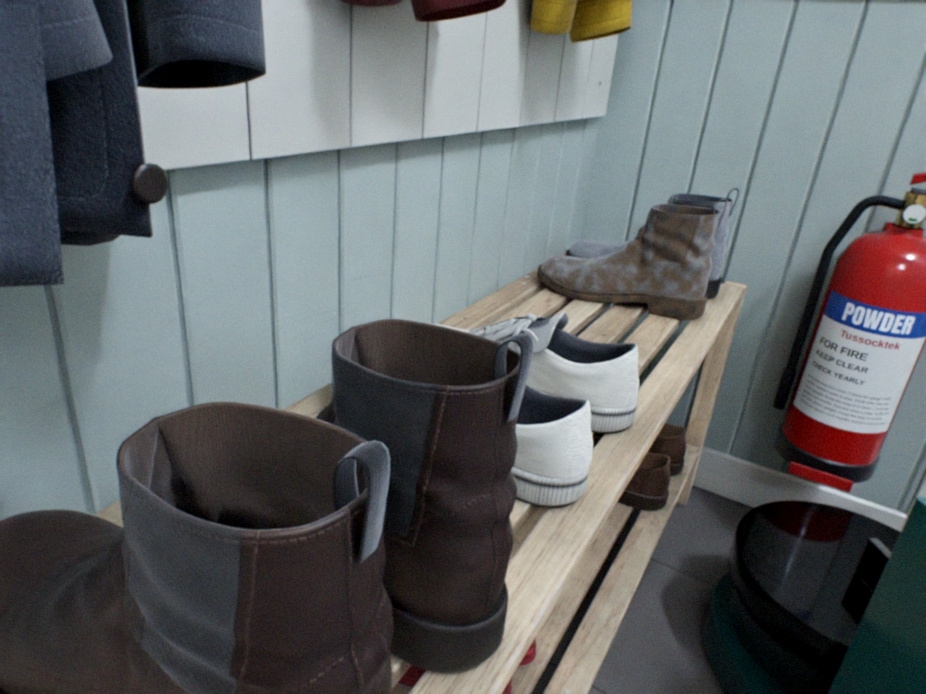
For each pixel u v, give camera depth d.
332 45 0.541
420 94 0.666
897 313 0.920
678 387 0.734
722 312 0.973
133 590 0.248
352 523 0.220
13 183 0.199
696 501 1.302
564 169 1.123
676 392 0.723
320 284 0.643
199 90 0.445
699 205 0.966
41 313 0.415
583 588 0.876
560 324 0.665
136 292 0.469
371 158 0.659
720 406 1.268
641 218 1.229
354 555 0.225
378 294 0.736
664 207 0.940
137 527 0.234
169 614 0.239
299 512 0.297
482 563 0.344
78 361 0.445
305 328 0.642
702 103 1.113
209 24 0.254
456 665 0.371
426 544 0.342
